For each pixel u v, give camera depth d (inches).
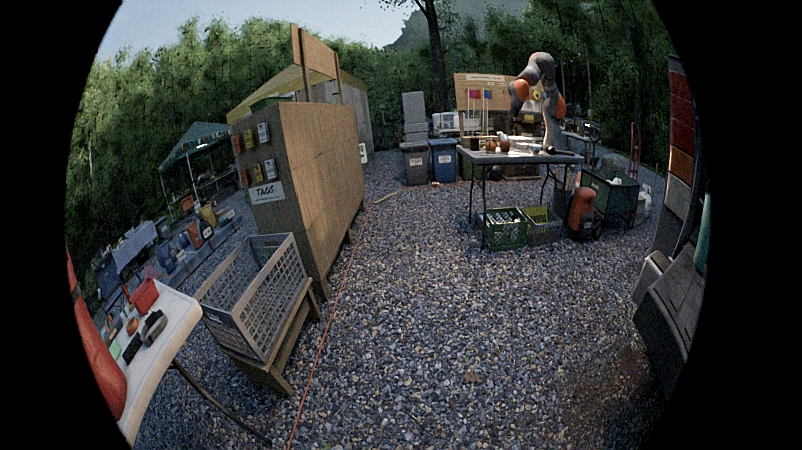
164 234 122.07
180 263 73.58
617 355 17.96
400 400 31.15
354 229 94.30
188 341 39.02
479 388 29.67
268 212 45.97
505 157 51.53
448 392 30.48
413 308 51.22
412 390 32.74
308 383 34.63
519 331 37.49
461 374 33.41
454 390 30.95
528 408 22.39
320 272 52.20
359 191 97.40
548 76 40.88
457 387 31.31
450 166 126.13
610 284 34.40
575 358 25.23
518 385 27.08
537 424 18.77
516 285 49.29
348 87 157.90
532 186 107.56
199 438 15.08
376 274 65.53
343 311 53.54
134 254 76.53
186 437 12.85
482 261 61.66
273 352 29.50
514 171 116.89
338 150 71.70
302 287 44.27
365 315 50.98
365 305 54.05
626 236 45.74
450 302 50.69
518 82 42.13
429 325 45.89
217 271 32.68
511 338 36.84
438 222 88.16
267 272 32.61
